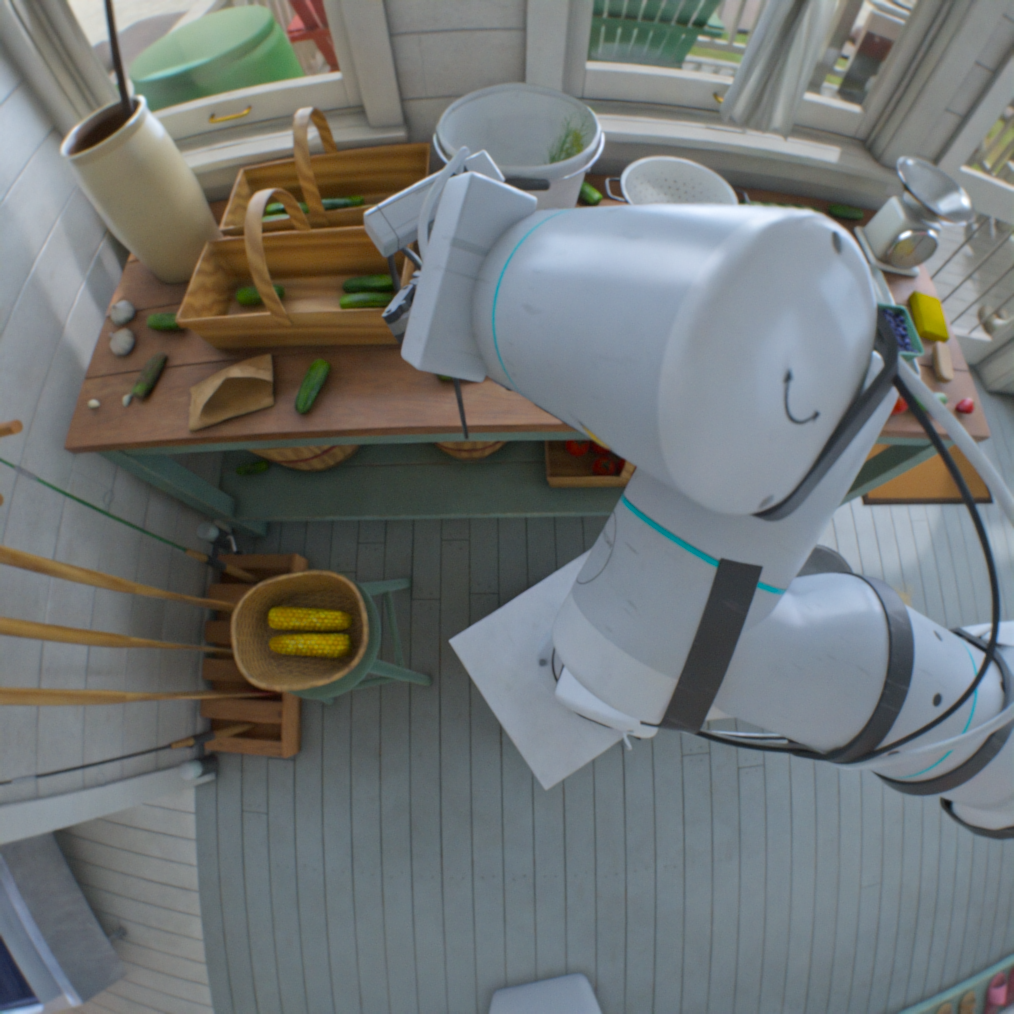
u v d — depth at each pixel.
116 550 1.047
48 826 0.700
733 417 0.128
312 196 0.776
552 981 1.179
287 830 1.322
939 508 1.621
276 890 1.264
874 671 0.219
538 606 0.918
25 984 0.765
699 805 1.352
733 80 0.752
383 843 1.320
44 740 0.759
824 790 1.352
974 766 0.223
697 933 1.234
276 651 1.024
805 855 1.294
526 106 0.787
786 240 0.111
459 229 0.208
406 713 1.432
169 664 1.229
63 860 1.146
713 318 0.114
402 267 0.886
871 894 1.239
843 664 0.221
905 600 1.523
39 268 0.746
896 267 0.919
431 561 1.563
